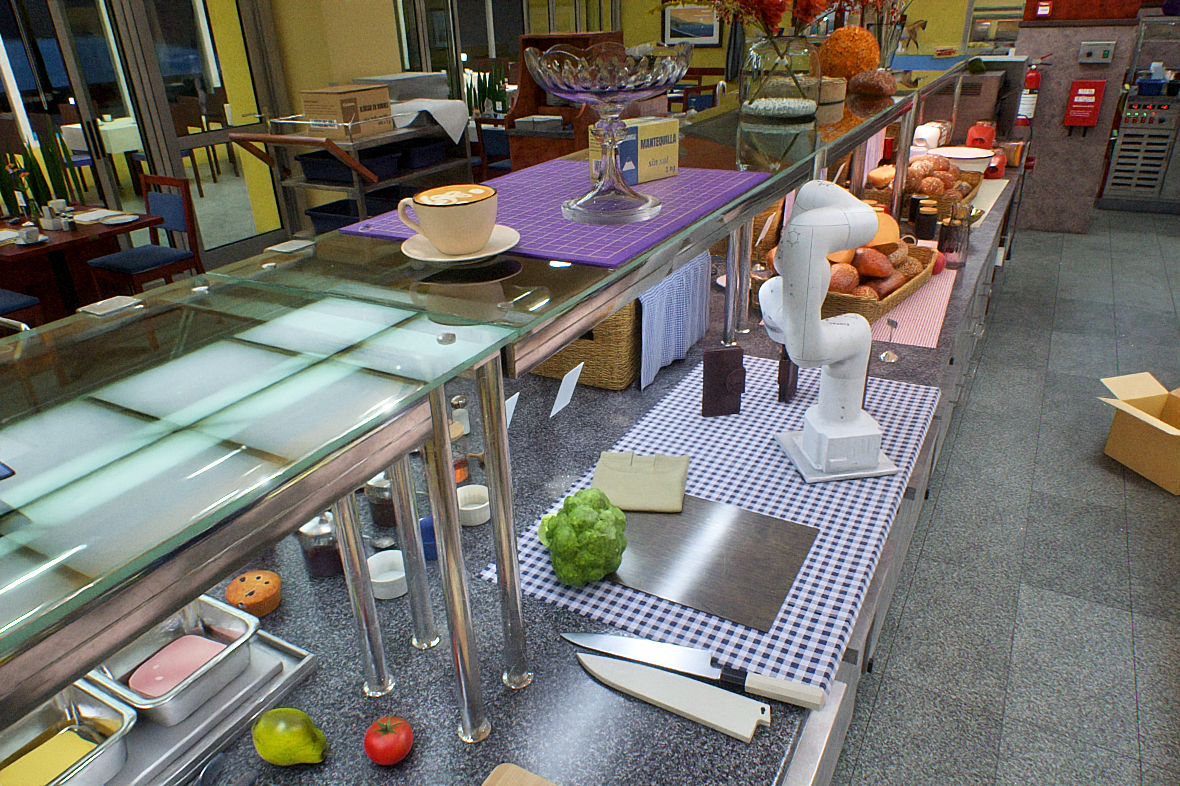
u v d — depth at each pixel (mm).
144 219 4265
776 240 2746
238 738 1025
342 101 3138
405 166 3553
